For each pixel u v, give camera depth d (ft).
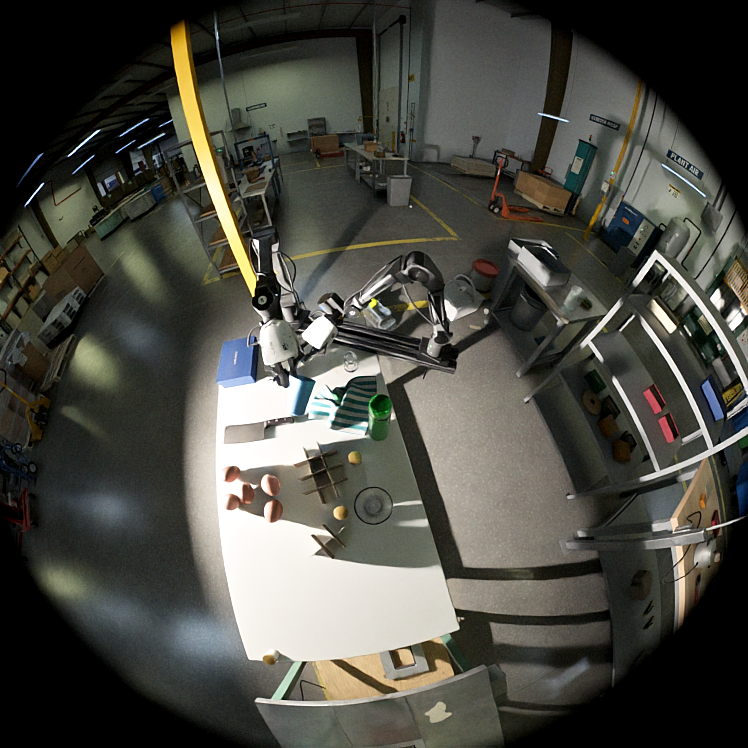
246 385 3.018
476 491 4.733
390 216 11.923
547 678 1.728
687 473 2.148
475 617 3.186
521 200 15.344
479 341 6.996
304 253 9.787
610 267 10.326
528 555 3.808
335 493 2.324
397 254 9.572
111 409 5.665
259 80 18.378
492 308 6.751
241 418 2.763
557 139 13.573
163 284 9.466
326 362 3.202
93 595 2.092
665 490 3.788
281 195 15.269
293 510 2.212
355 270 8.921
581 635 2.251
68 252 22.882
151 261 11.342
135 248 13.605
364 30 13.402
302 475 2.419
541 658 2.196
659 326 2.238
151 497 4.358
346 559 1.955
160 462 4.908
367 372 3.113
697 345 7.044
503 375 6.339
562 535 3.920
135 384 6.235
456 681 1.098
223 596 3.334
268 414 2.800
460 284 7.246
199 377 6.382
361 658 2.448
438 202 13.592
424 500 4.694
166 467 4.854
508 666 2.285
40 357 5.618
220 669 2.149
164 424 5.514
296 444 2.607
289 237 10.789
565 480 4.640
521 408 5.777
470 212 12.871
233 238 4.188
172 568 3.466
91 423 5.297
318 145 25.078
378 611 1.653
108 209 24.851
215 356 6.799
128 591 2.719
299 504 2.249
